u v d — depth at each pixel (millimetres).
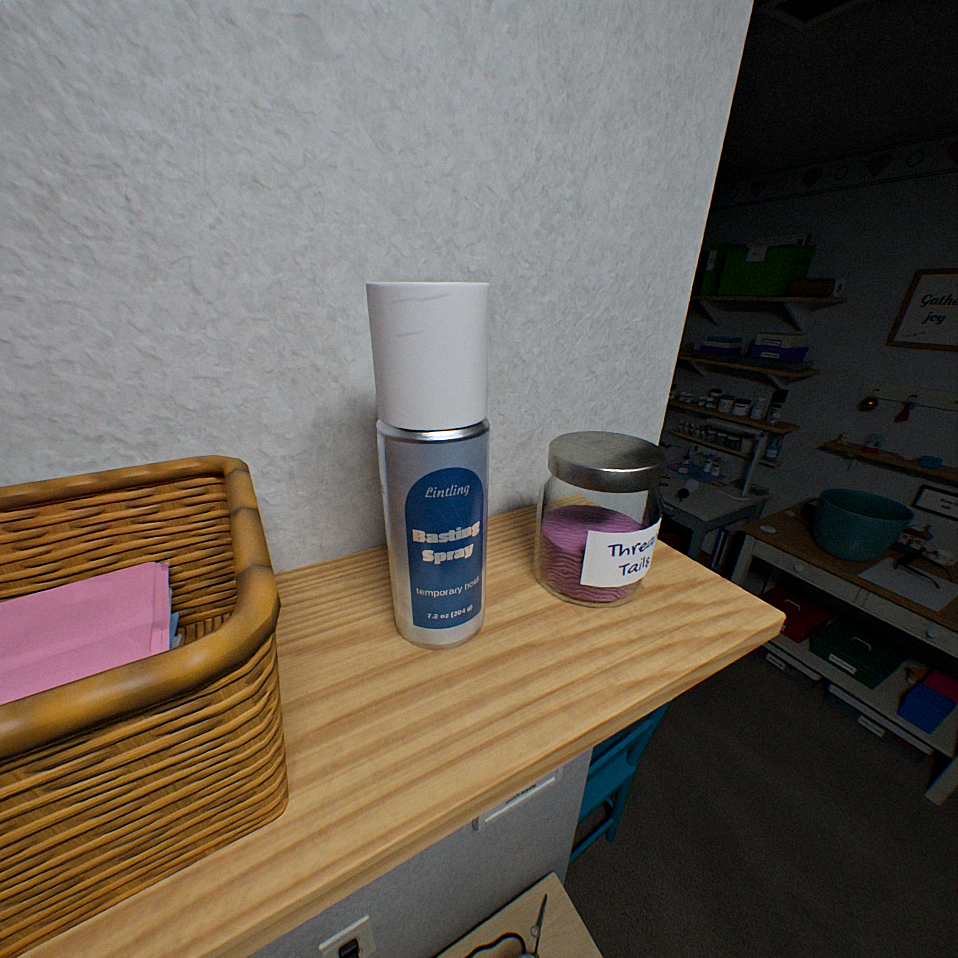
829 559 1793
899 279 1769
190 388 253
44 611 197
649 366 429
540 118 286
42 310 211
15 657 173
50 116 188
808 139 1675
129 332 230
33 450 231
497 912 833
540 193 306
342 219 255
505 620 275
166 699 110
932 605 1532
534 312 342
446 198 278
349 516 337
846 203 1867
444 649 253
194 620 263
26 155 190
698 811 1598
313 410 292
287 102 223
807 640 2114
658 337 419
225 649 117
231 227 233
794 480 2278
